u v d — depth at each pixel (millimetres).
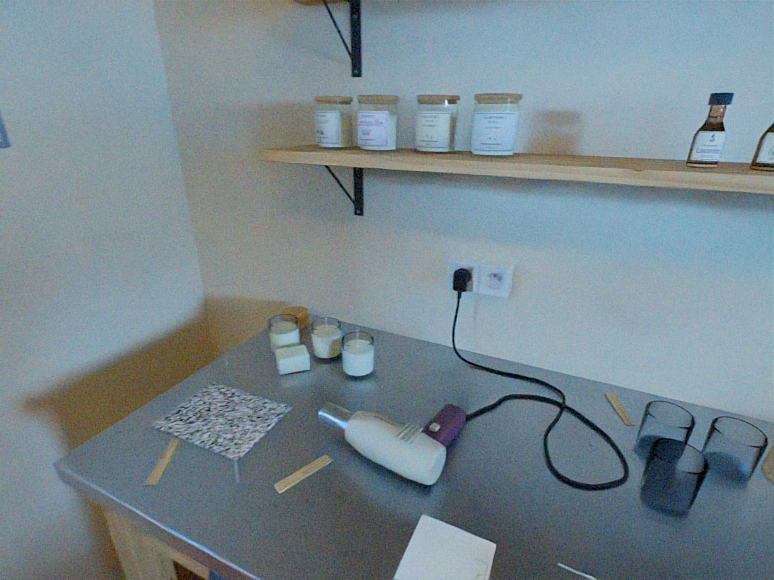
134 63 1045
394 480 651
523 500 619
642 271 793
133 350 1182
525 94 773
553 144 782
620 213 775
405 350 1012
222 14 985
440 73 824
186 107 1130
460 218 910
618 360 870
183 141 1178
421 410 806
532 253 869
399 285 1037
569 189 797
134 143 1081
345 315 1146
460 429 746
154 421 772
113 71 1004
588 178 602
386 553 543
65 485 1075
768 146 547
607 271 819
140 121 1085
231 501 614
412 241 979
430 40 811
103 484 640
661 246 765
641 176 573
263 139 1059
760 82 633
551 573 521
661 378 846
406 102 872
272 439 731
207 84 1074
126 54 1024
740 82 643
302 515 593
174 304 1279
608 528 578
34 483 1007
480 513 599
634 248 785
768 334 741
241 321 1342
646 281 796
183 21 1038
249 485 640
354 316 1134
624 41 685
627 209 767
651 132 712
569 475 663
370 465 679
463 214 904
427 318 1036
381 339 1060
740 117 657
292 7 906
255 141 1072
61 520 1082
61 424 1039
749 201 688
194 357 1388
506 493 631
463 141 850
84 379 1071
